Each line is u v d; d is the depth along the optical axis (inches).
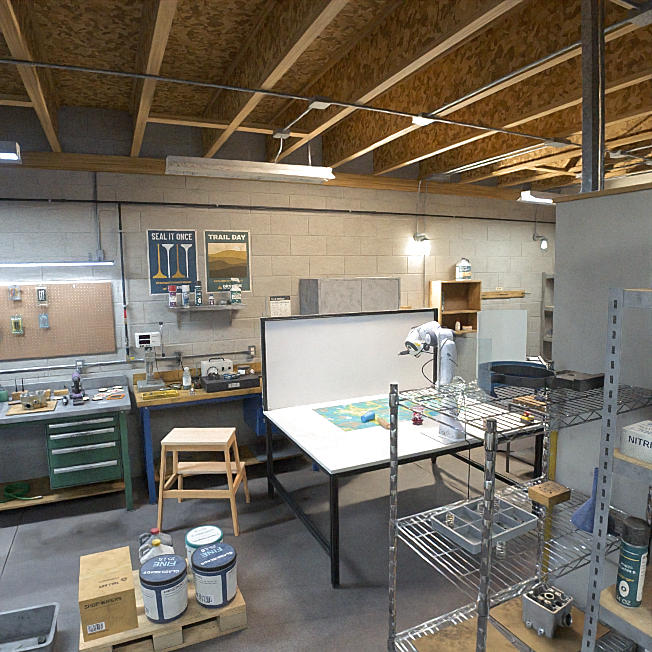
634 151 166.43
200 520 137.54
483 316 58.45
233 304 172.52
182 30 105.12
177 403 148.58
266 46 99.31
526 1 92.25
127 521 136.67
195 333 173.24
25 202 145.95
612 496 62.49
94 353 158.99
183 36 107.92
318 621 95.61
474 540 54.39
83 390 149.53
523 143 155.22
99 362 159.43
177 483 162.80
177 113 161.17
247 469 174.56
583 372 65.89
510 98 129.20
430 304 216.08
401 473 168.82
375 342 163.40
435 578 108.90
